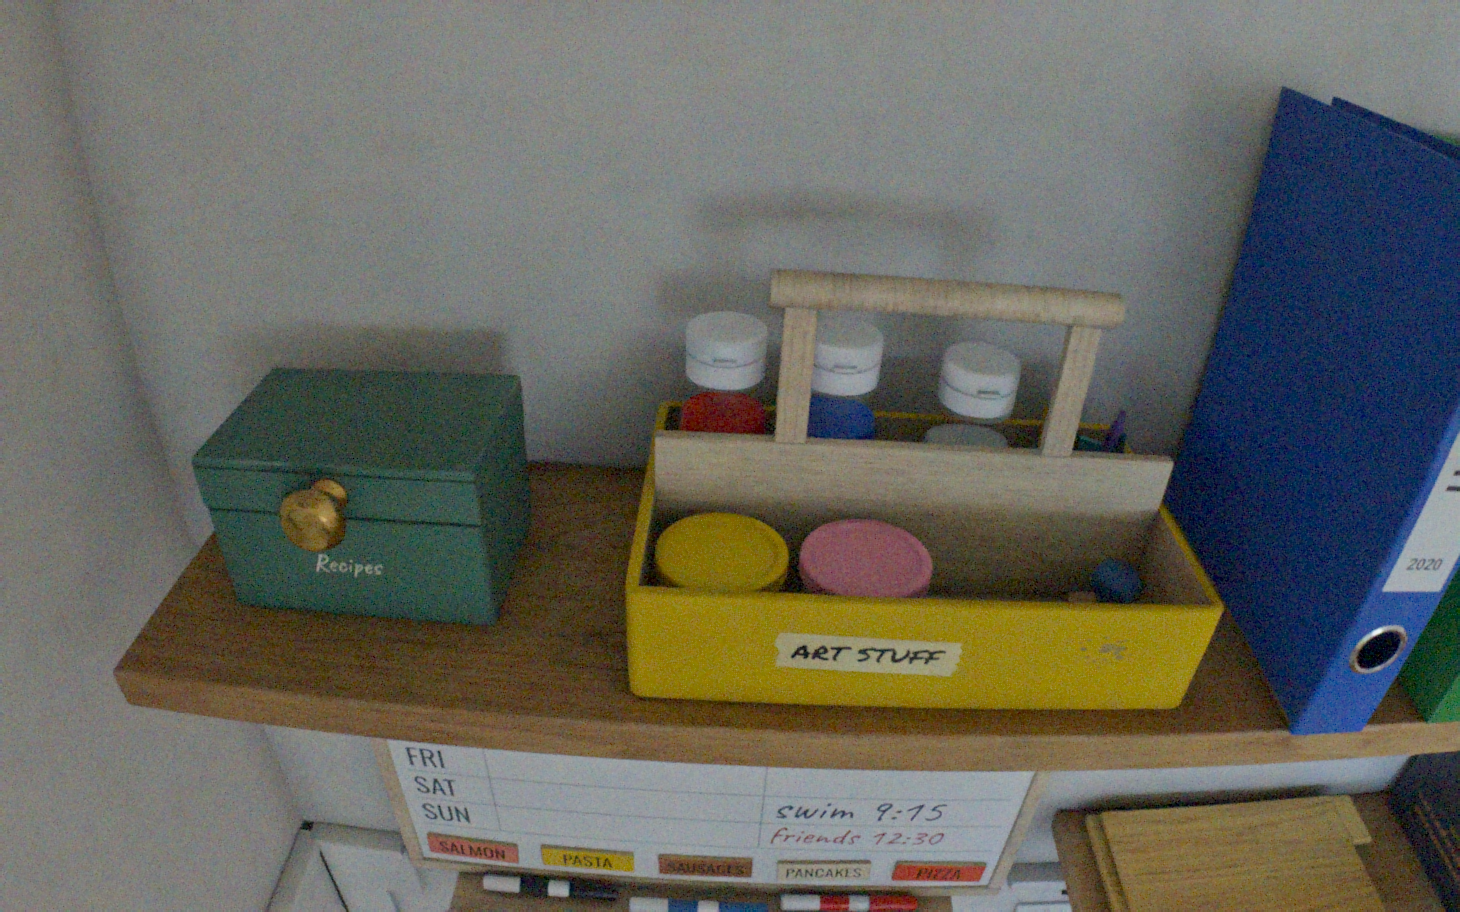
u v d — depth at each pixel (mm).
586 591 518
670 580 436
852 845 841
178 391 610
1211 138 490
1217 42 460
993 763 444
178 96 496
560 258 551
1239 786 812
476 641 480
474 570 468
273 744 820
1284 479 458
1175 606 413
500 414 484
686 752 445
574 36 479
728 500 488
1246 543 495
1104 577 451
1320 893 702
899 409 599
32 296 481
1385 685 410
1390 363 368
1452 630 419
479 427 471
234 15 470
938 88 487
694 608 417
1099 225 525
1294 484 448
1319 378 427
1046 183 513
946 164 510
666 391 598
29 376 485
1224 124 485
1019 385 586
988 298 417
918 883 877
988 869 863
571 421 613
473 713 438
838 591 431
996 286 419
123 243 548
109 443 571
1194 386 580
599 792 808
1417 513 351
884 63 481
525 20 474
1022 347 571
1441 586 373
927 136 502
